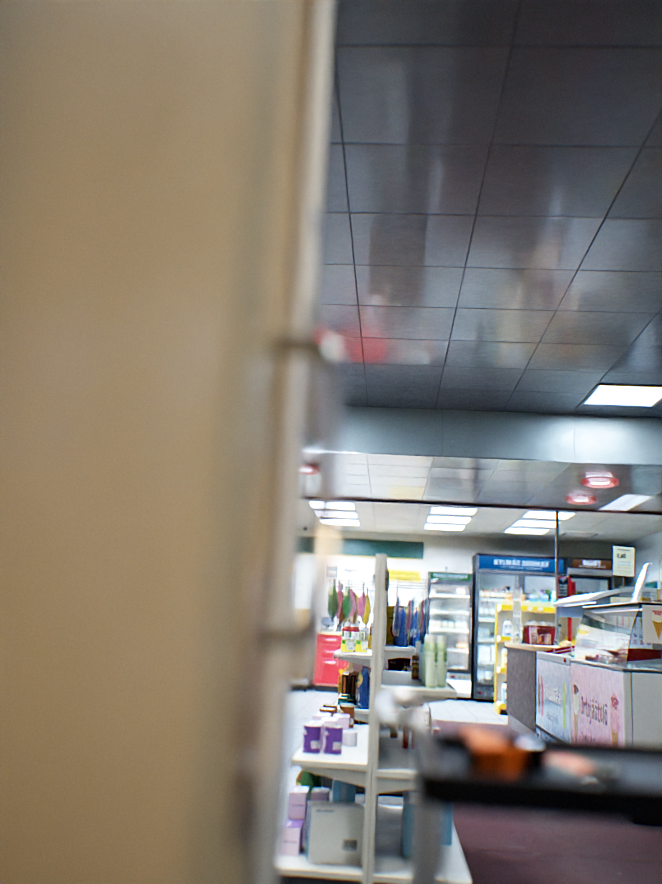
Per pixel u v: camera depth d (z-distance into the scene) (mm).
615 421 7482
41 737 314
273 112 793
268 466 849
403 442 7570
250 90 674
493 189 3779
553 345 5766
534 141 3394
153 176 425
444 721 9699
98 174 349
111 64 359
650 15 2675
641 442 7428
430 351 6033
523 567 12936
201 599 571
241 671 739
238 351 667
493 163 3569
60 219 313
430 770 1044
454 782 1037
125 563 405
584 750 1436
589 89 3053
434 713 10556
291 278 919
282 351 831
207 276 551
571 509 10114
